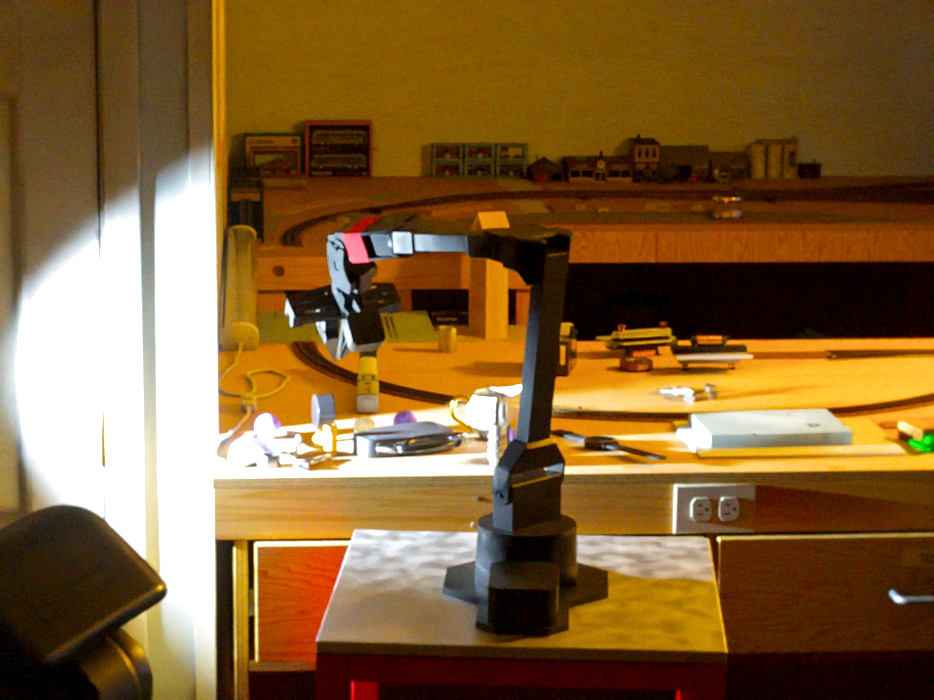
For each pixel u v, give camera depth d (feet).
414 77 20.923
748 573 11.229
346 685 9.415
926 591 11.317
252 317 14.052
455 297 21.397
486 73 20.966
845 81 21.230
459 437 11.386
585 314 21.521
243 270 15.497
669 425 12.069
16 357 11.690
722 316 21.624
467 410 11.733
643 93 21.109
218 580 13.381
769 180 21.045
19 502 11.829
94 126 11.468
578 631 9.518
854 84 21.242
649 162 20.874
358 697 10.937
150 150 11.504
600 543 10.728
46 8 11.344
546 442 9.962
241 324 13.725
